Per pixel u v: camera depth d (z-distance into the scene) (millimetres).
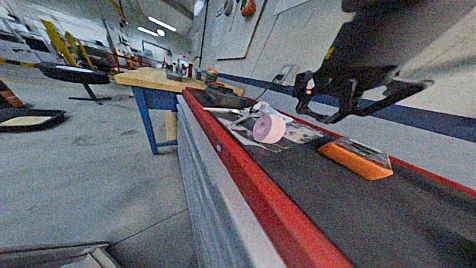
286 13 510
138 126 1271
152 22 7961
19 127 804
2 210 467
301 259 69
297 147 207
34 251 218
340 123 382
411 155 274
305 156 181
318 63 422
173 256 469
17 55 2163
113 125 1173
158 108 693
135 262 432
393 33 77
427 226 109
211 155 168
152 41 8669
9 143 729
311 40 435
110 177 693
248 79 776
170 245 496
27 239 419
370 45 87
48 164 672
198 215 258
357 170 165
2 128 770
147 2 5660
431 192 177
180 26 7395
